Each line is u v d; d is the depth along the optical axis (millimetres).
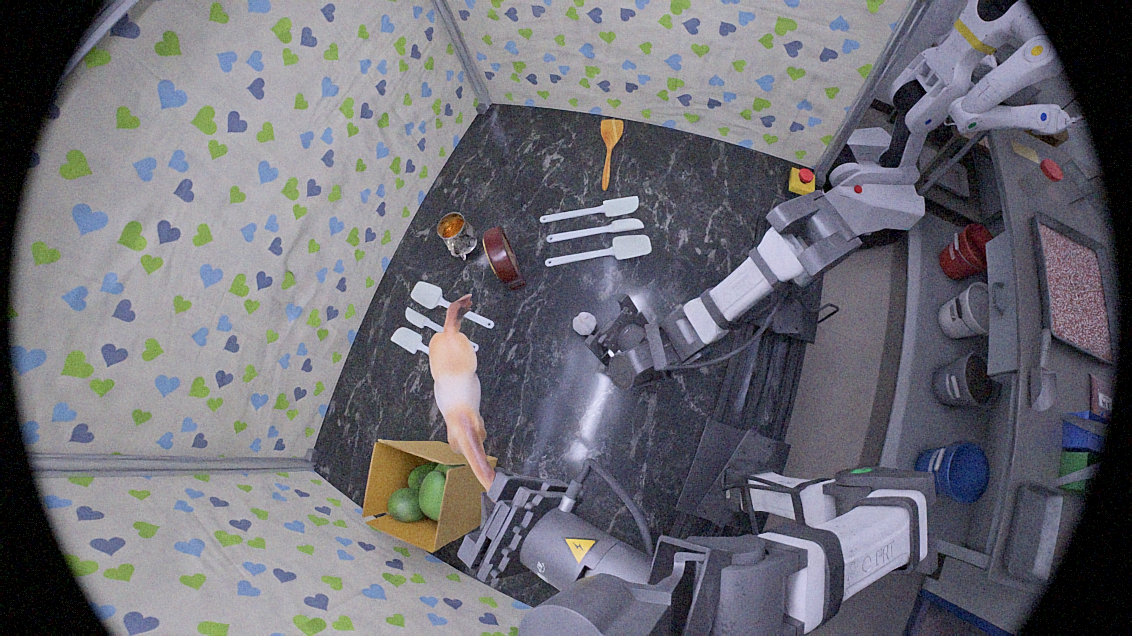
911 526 193
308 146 615
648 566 205
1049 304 550
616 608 153
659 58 753
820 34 513
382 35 656
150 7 254
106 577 211
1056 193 652
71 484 269
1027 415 525
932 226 1299
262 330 640
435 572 655
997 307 676
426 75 842
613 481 265
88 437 315
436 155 1019
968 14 574
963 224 1442
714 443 674
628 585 174
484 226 964
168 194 383
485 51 902
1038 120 571
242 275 564
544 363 823
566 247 902
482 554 227
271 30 431
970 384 927
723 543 194
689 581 192
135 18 244
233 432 601
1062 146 804
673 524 669
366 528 700
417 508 596
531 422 787
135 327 378
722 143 925
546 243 915
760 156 893
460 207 1001
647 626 136
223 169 461
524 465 760
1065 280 571
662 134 965
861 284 1486
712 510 625
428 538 556
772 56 615
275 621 319
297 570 442
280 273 653
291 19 453
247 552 409
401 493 601
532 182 983
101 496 294
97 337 321
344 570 512
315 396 835
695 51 693
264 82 467
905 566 196
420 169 978
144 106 304
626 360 534
